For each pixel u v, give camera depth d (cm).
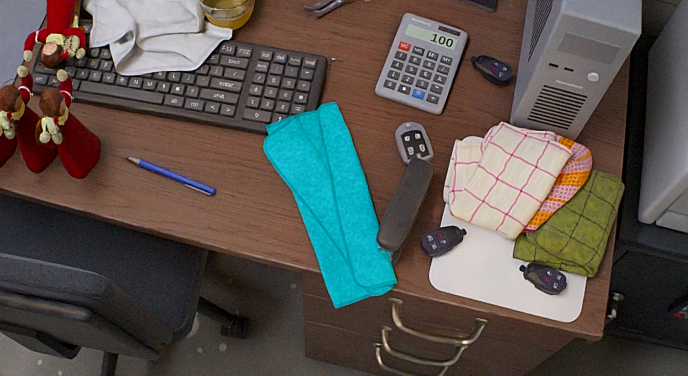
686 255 126.8
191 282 130.6
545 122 108.3
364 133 111.3
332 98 113.2
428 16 119.6
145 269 129.5
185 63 111.8
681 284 139.1
